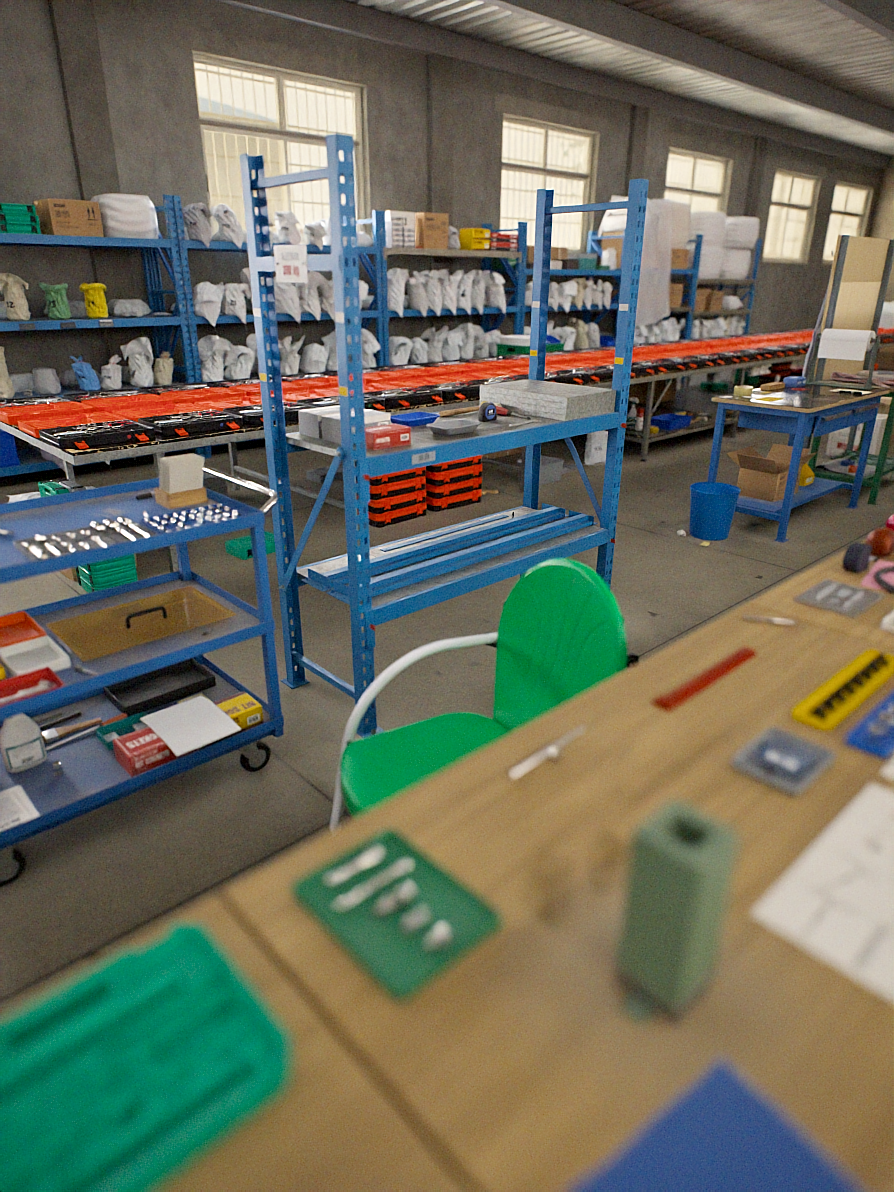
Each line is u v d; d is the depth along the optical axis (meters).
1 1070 0.658
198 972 0.752
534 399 2.974
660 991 0.722
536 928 0.832
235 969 0.743
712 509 4.484
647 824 0.699
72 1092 0.640
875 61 8.748
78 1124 0.616
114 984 0.727
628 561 4.239
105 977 0.734
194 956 0.769
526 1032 0.717
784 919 0.844
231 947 0.807
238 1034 0.689
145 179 6.295
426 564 2.751
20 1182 0.583
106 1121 0.620
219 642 2.125
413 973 0.774
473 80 8.197
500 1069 0.683
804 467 5.270
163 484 2.237
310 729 2.649
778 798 1.041
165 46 6.113
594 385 5.672
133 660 2.053
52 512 2.195
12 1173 0.582
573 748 1.151
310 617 3.525
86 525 2.081
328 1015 0.735
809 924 0.837
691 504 4.598
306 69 6.932
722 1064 0.687
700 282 11.024
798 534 4.698
